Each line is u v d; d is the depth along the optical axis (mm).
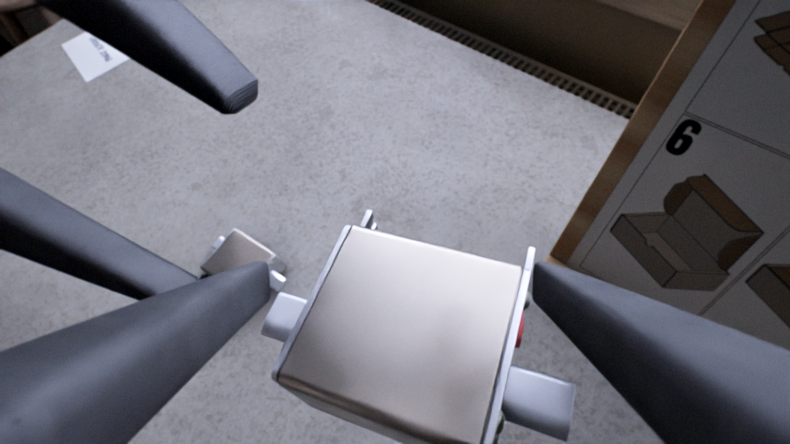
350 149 448
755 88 227
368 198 415
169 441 324
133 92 526
